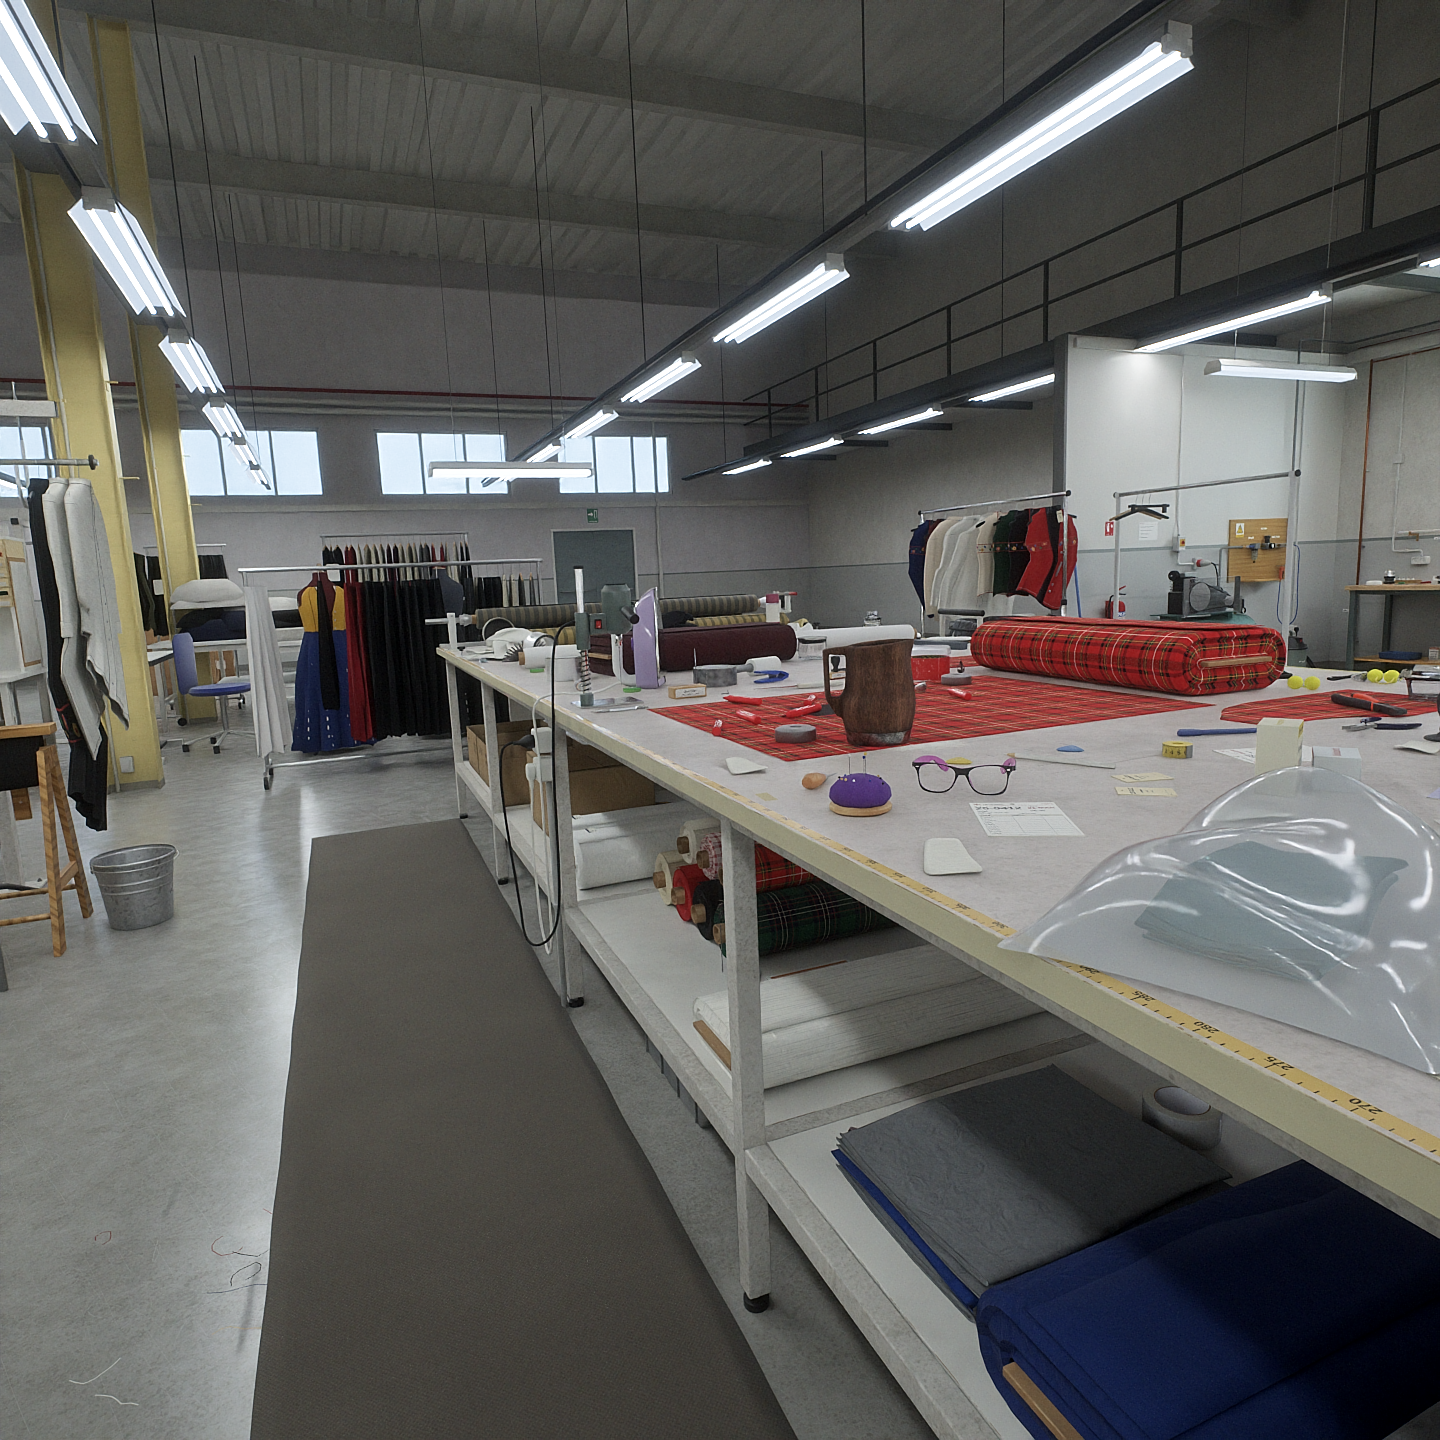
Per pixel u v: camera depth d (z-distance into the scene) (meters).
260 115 10.482
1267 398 8.314
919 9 8.967
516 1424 1.321
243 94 10.045
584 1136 1.998
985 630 2.599
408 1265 1.640
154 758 5.918
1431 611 8.197
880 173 12.661
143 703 5.856
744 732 1.774
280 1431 1.326
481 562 6.274
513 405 15.860
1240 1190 1.115
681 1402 1.344
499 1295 1.562
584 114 10.842
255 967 2.997
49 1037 2.575
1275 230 9.155
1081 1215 1.175
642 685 2.543
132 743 5.860
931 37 9.574
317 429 14.925
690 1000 1.975
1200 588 7.540
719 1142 1.965
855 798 1.136
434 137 11.093
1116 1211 1.180
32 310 13.245
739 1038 1.429
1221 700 1.916
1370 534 8.610
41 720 9.624
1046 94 3.425
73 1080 2.338
